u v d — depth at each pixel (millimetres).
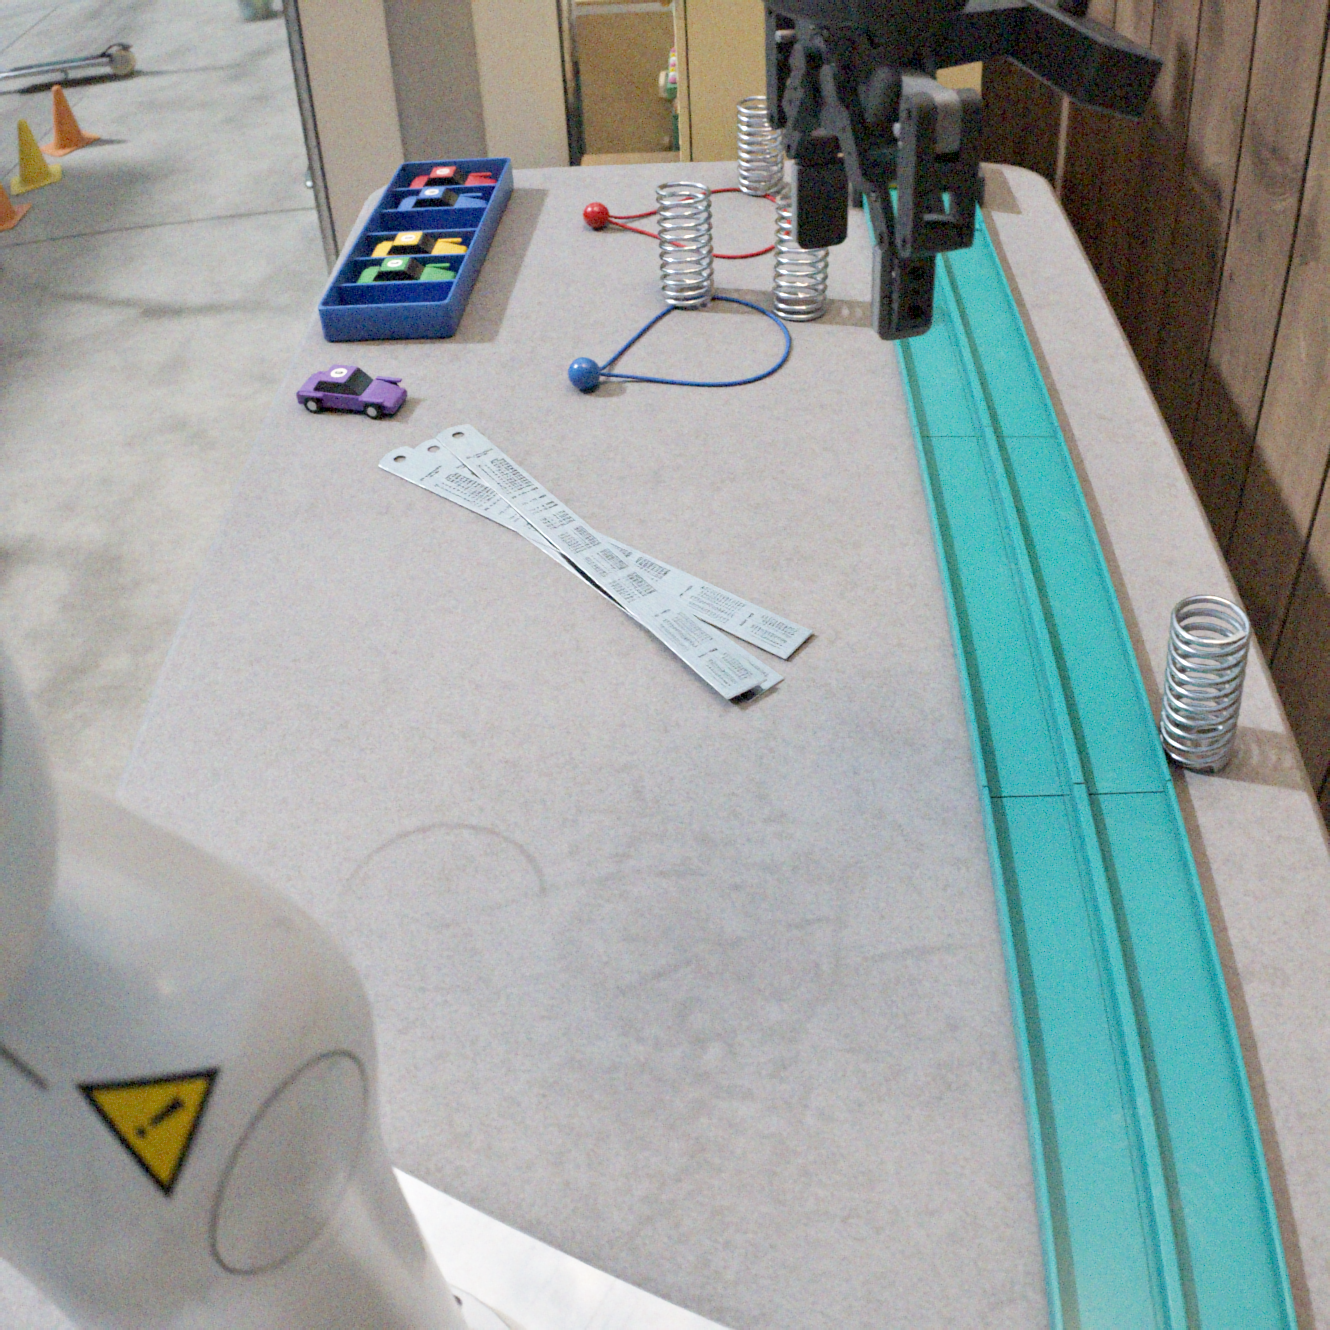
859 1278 497
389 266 1039
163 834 264
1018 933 606
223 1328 256
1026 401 911
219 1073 224
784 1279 499
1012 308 991
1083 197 1695
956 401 912
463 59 1775
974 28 465
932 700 719
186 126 3447
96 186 3195
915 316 499
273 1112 232
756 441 893
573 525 832
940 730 703
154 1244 220
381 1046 583
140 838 257
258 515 862
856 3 426
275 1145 233
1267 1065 550
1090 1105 540
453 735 716
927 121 425
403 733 718
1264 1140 524
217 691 747
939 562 788
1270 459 1124
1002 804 661
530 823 671
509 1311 484
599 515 843
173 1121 218
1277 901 612
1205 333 1272
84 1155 214
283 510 864
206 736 722
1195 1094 539
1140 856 633
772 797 677
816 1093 559
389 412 930
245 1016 232
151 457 2256
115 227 2985
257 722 728
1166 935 599
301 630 780
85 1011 221
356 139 1839
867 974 600
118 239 2932
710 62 1224
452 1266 498
